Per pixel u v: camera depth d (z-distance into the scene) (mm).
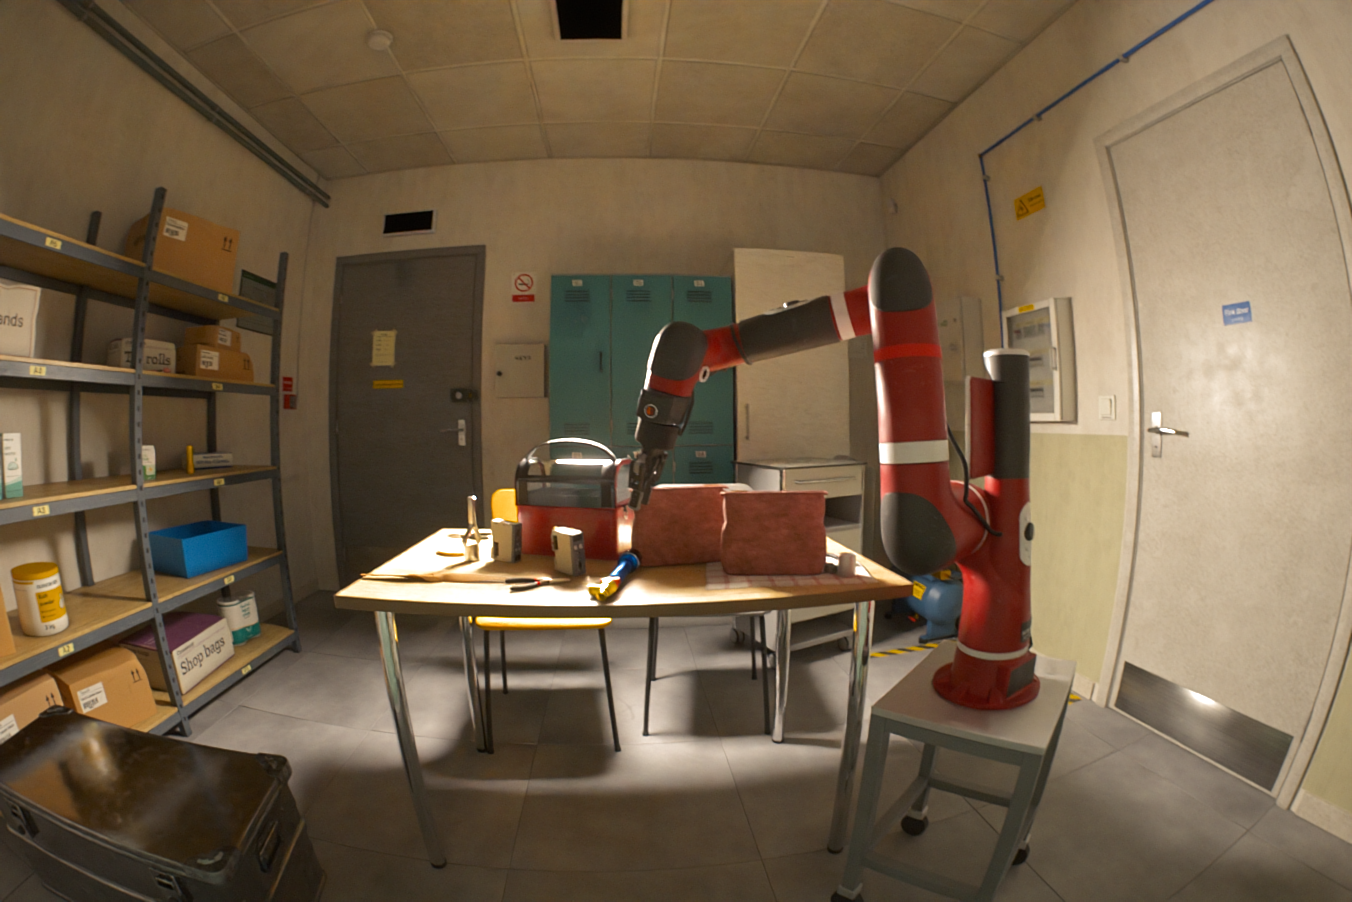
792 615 2169
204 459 1734
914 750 1467
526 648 2404
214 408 1985
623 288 2662
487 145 2836
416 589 961
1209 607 1074
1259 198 831
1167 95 1062
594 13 1739
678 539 1192
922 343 755
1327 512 686
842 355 2797
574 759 1514
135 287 1281
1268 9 525
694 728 1725
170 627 1418
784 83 2301
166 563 1435
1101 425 1623
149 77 1172
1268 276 859
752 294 2743
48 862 289
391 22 1613
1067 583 1764
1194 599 1141
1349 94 386
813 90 2338
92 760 534
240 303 1703
